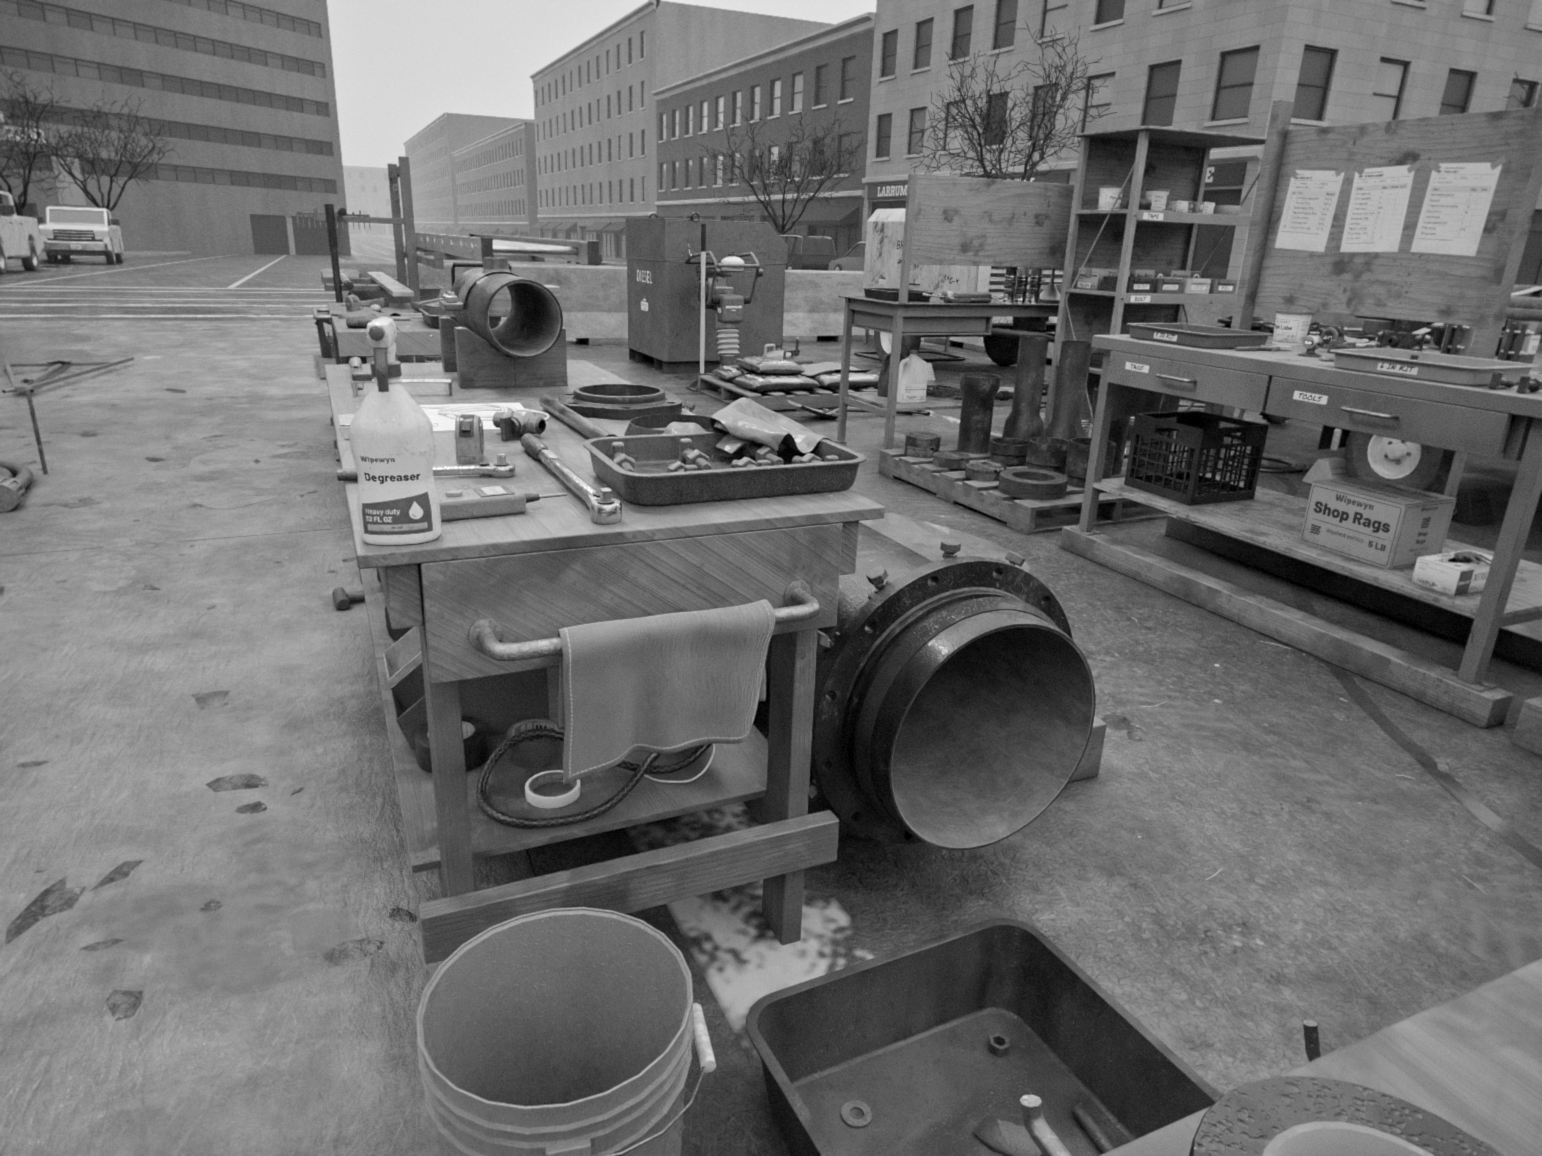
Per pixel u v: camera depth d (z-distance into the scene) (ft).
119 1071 4.593
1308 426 23.191
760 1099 4.563
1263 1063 4.867
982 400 16.580
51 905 5.657
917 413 22.784
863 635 5.440
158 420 19.281
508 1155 3.165
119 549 11.753
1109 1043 4.542
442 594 3.914
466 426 5.161
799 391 23.030
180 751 7.362
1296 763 7.750
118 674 8.561
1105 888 6.158
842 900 5.959
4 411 19.626
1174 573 11.378
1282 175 12.247
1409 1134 1.142
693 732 4.303
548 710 6.120
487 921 4.557
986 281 27.639
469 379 7.642
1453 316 10.593
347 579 11.037
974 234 17.059
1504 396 7.952
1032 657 6.187
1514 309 16.738
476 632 4.009
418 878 6.024
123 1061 4.648
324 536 12.519
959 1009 5.042
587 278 34.597
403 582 3.899
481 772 5.434
